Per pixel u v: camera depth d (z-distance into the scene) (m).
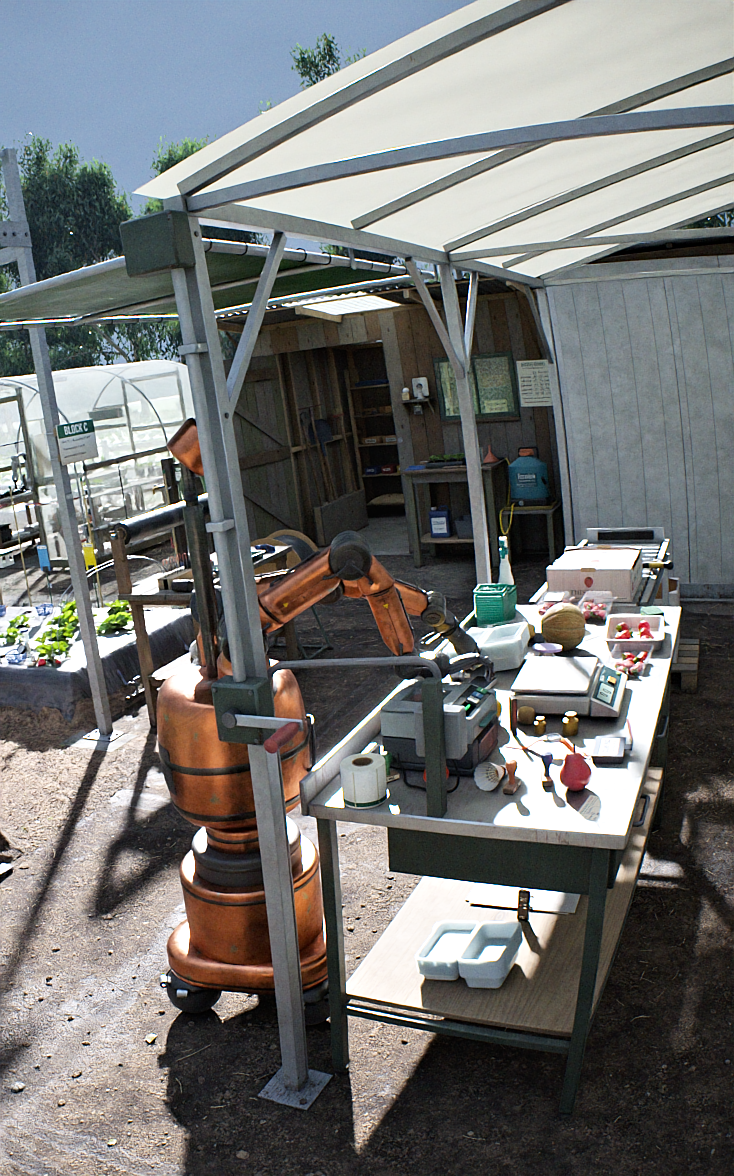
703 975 2.100
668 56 1.506
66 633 5.912
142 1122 2.127
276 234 2.012
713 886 2.494
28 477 12.275
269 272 1.951
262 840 1.980
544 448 7.248
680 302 4.972
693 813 2.968
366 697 4.951
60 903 3.359
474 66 1.441
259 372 8.373
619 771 1.786
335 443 10.206
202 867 2.420
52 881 3.542
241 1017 2.512
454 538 7.625
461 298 7.316
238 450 8.214
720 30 1.368
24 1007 2.724
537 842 1.659
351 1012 2.102
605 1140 1.656
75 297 2.543
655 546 3.864
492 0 1.163
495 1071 2.024
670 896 2.527
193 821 2.348
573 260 4.263
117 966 2.889
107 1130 2.112
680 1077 1.758
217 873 2.377
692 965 2.162
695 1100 1.660
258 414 8.411
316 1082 2.154
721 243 4.957
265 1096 2.140
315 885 2.408
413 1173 1.754
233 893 2.328
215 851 2.418
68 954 3.003
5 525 11.766
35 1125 2.164
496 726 2.043
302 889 2.355
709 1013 1.939
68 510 4.770
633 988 2.163
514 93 1.628
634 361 5.303
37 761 4.831
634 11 1.256
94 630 4.942
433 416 7.808
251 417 8.304
